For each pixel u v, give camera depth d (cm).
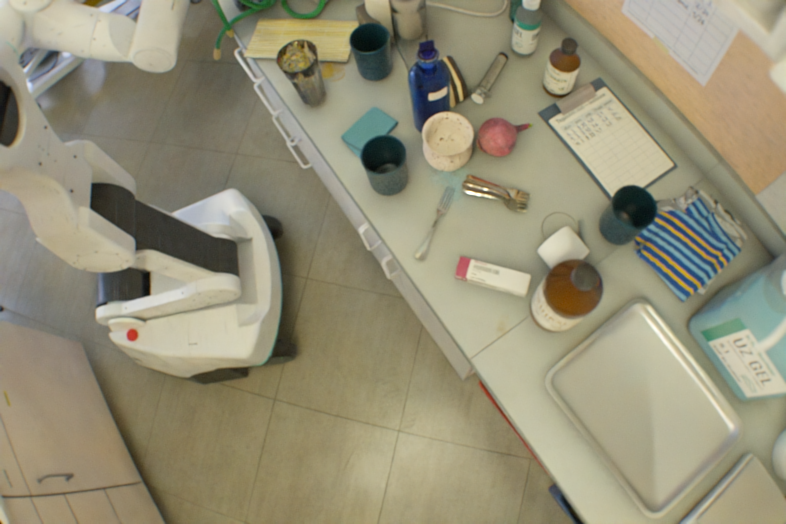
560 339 82.9
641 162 90.6
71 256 95.6
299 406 171.8
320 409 170.8
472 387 168.3
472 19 104.7
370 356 174.8
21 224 207.7
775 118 67.2
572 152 92.6
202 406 174.7
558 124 94.6
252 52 106.2
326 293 183.2
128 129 215.9
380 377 172.3
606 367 80.4
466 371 125.7
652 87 89.0
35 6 67.3
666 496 72.8
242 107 212.0
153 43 80.1
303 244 189.8
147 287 160.6
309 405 171.6
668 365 79.3
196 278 132.4
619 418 77.7
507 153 90.7
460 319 85.7
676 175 89.6
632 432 76.8
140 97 220.9
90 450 141.5
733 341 68.7
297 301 183.3
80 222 85.5
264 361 152.7
